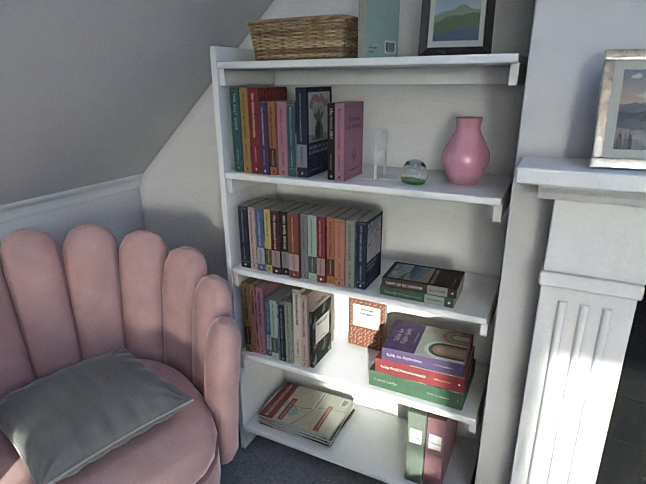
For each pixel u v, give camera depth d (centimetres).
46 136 129.5
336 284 133.7
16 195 145.0
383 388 137.8
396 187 116.4
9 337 133.0
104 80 125.1
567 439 105.2
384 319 152.1
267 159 131.3
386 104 139.1
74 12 99.4
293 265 138.1
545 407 104.6
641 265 88.6
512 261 106.6
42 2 92.3
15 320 135.8
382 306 151.0
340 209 136.7
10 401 113.2
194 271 139.9
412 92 134.8
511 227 104.5
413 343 135.0
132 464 106.6
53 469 96.9
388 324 161.1
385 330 154.0
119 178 181.7
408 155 140.7
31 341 138.6
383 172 135.2
